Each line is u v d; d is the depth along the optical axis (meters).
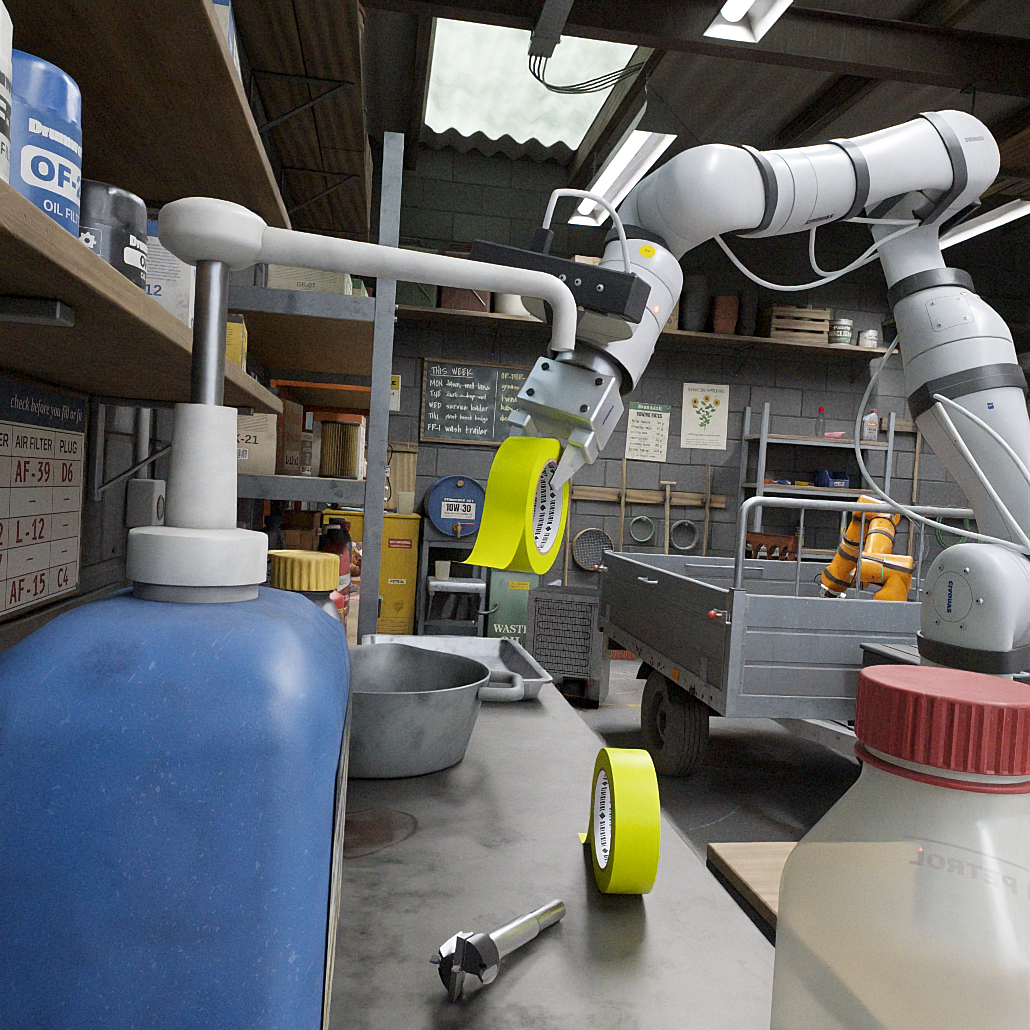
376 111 5.491
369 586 1.665
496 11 3.569
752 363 6.410
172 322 0.674
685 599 3.262
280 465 2.324
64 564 1.163
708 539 6.422
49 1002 0.286
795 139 4.659
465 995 0.498
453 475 6.128
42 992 0.285
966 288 0.840
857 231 6.481
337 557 0.567
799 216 0.767
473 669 0.988
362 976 0.510
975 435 0.783
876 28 3.857
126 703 0.288
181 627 0.309
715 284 6.342
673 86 4.886
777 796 3.558
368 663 1.042
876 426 6.292
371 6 3.580
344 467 2.072
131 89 0.897
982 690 0.259
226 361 0.908
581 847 0.713
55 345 0.741
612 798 0.611
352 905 0.594
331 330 1.978
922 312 0.822
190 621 0.314
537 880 0.648
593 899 0.624
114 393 1.209
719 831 3.143
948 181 0.816
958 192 0.827
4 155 0.404
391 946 0.545
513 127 5.655
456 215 6.050
